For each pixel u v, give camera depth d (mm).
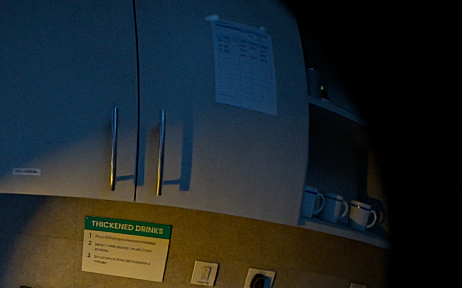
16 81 532
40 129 553
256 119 373
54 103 522
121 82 457
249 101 366
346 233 347
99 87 477
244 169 419
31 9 452
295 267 658
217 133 419
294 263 656
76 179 562
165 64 409
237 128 398
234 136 406
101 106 490
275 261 688
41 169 583
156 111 453
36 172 589
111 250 907
